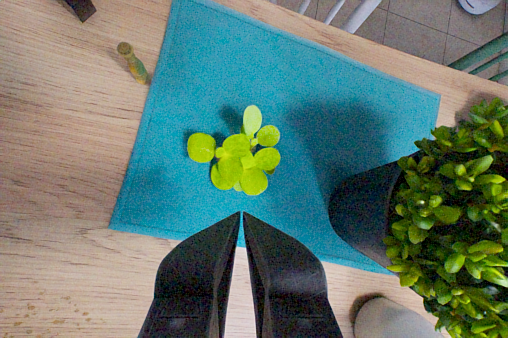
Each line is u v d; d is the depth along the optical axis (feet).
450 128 0.555
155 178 0.799
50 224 0.726
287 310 0.207
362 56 1.056
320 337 0.186
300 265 0.227
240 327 0.862
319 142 0.974
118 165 0.780
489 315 0.423
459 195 0.431
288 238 0.299
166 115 0.817
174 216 0.809
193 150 0.785
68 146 0.747
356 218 0.742
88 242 0.749
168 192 0.809
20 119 0.720
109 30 0.793
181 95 0.834
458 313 0.482
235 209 0.866
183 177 0.826
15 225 0.705
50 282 0.721
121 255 0.771
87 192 0.754
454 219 0.410
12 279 0.699
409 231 0.491
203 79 0.860
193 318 0.199
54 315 0.720
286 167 0.930
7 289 0.696
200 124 0.850
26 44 0.733
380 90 1.060
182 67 0.839
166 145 0.814
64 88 0.752
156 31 0.831
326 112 0.989
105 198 0.766
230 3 0.906
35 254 0.714
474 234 0.440
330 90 0.996
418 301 1.073
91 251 0.750
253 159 0.817
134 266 0.780
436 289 0.464
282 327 0.193
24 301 0.704
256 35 0.917
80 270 0.741
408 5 4.352
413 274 0.480
